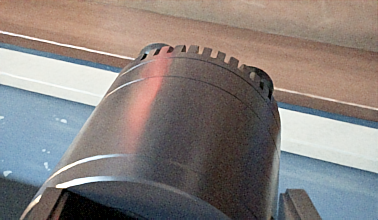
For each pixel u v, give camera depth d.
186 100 0.178
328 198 0.463
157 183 0.139
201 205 0.139
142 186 0.140
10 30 0.620
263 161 0.179
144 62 0.213
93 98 0.542
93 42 0.597
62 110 0.556
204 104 0.179
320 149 0.477
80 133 0.182
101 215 0.148
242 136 0.176
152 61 0.210
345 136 0.482
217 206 0.141
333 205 0.458
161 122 0.165
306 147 0.482
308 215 0.132
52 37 0.607
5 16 0.641
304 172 0.484
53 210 0.133
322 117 0.500
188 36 0.596
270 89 0.234
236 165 0.161
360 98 0.515
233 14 0.593
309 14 0.557
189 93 0.183
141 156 0.149
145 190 0.140
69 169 0.153
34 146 0.523
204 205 0.139
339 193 0.467
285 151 0.503
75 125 0.540
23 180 0.494
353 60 0.554
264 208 0.162
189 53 0.212
